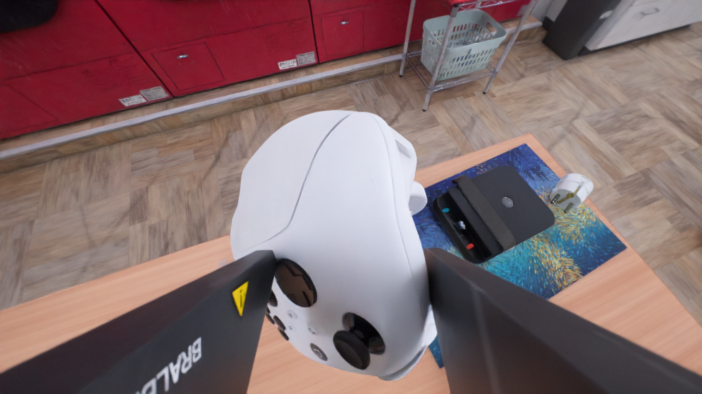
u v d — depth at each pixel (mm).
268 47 1440
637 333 355
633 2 1525
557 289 378
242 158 1431
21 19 948
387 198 79
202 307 55
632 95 1718
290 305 118
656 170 1434
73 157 1420
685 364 338
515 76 1788
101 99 1344
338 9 1407
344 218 82
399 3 1503
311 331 114
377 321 87
